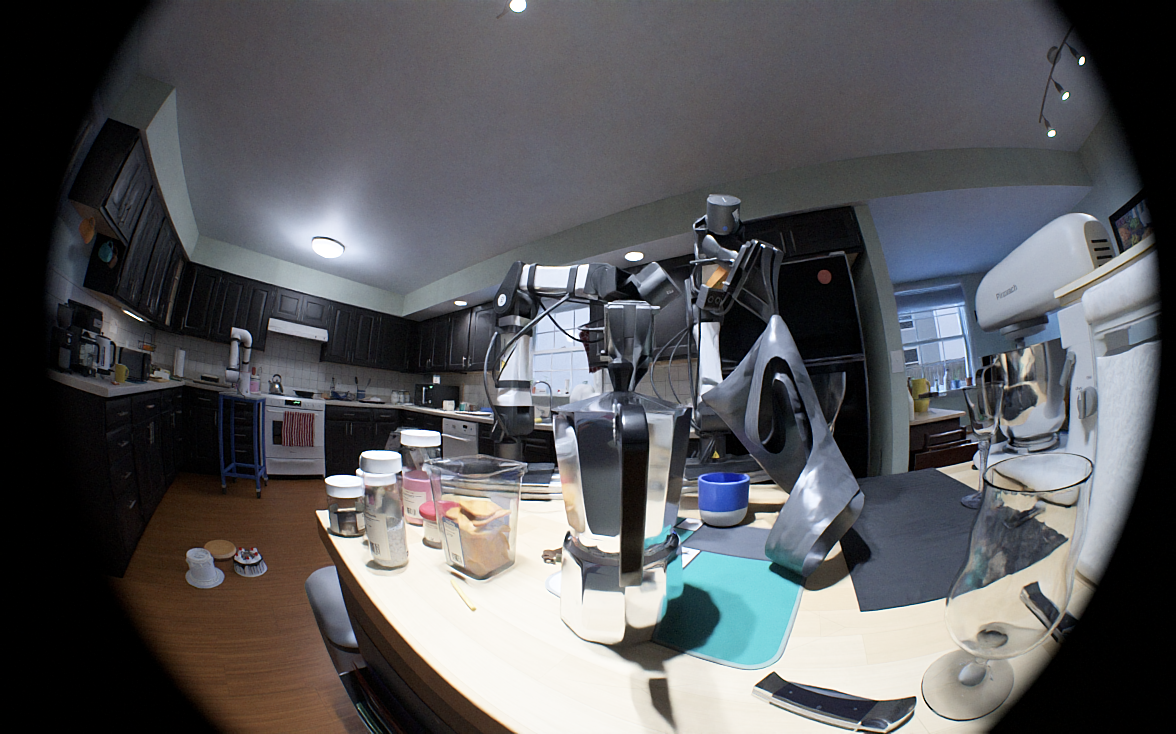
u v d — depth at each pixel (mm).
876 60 739
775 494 497
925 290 2345
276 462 1947
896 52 650
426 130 1318
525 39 908
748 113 1255
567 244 2431
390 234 2322
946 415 1035
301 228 1956
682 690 114
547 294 628
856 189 1376
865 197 1343
